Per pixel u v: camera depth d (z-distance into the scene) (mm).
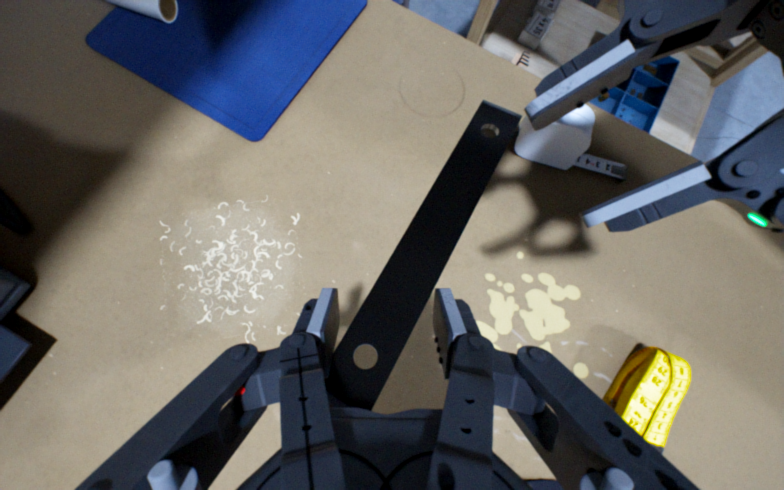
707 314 307
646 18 110
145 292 285
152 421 86
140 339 277
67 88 324
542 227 318
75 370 269
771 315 310
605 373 291
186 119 324
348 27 355
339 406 135
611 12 1367
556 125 279
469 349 111
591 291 306
